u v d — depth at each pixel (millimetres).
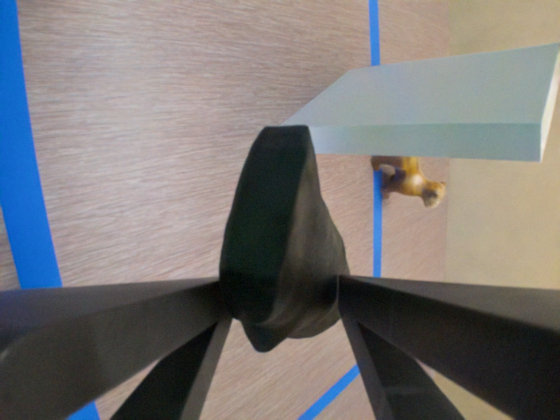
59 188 184
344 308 91
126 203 213
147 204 223
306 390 377
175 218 239
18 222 171
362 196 411
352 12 358
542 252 697
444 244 650
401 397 61
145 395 63
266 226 59
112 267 211
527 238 714
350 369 443
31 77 167
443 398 61
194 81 237
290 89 304
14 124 164
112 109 200
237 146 270
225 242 61
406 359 70
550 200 670
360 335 78
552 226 676
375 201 434
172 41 221
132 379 228
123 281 217
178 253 244
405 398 61
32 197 175
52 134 178
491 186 748
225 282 61
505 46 669
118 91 201
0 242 166
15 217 170
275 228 58
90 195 197
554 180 658
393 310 59
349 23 356
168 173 232
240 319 64
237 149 271
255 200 61
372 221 435
